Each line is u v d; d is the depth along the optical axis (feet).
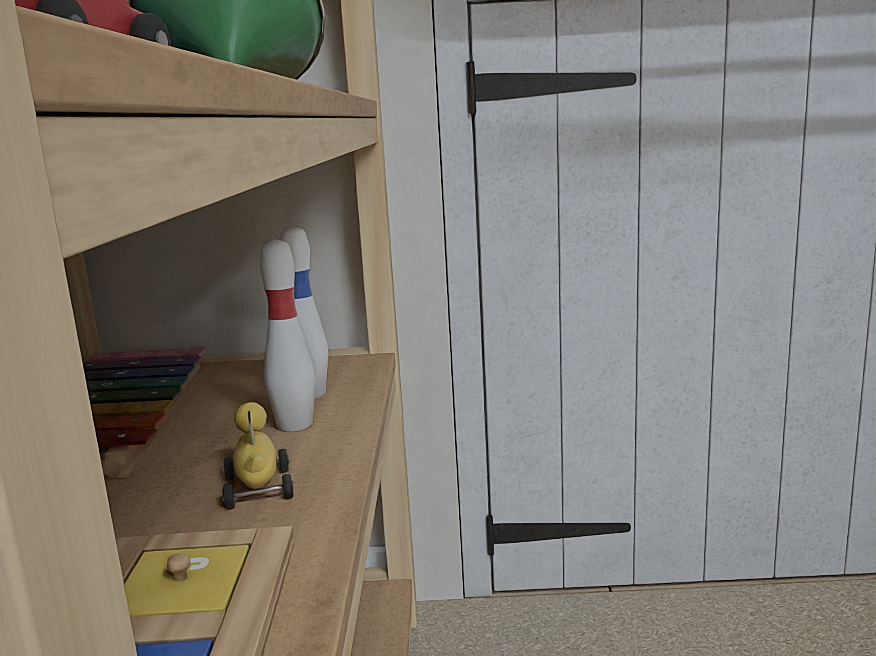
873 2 2.979
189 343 3.334
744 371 3.377
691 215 3.196
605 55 3.029
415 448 3.467
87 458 0.480
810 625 3.352
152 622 1.407
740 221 3.203
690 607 3.517
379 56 3.024
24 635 0.409
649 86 3.060
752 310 3.304
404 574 3.405
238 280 3.261
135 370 2.753
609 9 2.984
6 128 0.409
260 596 1.467
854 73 3.048
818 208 3.189
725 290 3.281
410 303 3.288
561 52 3.026
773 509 3.556
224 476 2.090
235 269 3.248
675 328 3.325
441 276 3.257
